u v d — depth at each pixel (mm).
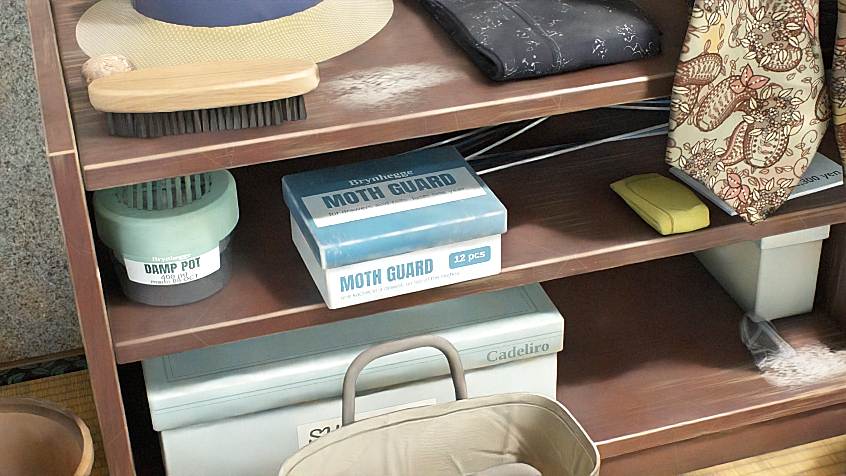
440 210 1096
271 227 1209
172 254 1059
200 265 1082
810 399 1317
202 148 986
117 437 1086
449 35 1163
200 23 1132
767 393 1317
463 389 1096
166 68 1011
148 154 978
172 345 1070
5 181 1419
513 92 1055
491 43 1074
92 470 1357
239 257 1164
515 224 1200
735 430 1315
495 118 1048
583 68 1086
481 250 1108
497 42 1073
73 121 1035
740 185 1130
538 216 1211
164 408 1118
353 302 1091
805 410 1323
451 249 1098
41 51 1117
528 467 935
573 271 1158
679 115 1065
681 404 1306
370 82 1080
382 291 1095
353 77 1090
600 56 1079
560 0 1138
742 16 1054
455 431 1107
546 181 1269
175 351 1074
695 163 1100
